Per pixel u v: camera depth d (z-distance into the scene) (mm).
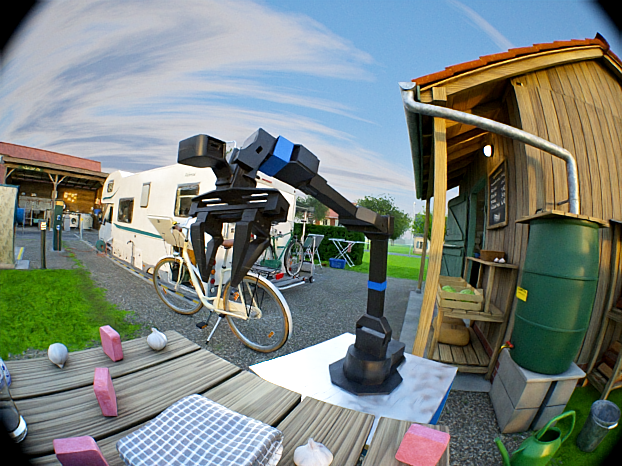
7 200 1398
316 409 364
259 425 234
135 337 1599
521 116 1259
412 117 1766
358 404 475
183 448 166
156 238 3724
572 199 934
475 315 1544
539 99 1171
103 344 353
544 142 1005
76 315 1496
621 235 811
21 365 143
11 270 1471
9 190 1414
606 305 854
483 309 1533
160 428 182
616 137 761
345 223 540
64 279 2188
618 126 718
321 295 4207
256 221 279
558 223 831
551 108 1125
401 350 695
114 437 166
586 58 707
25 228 4953
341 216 516
